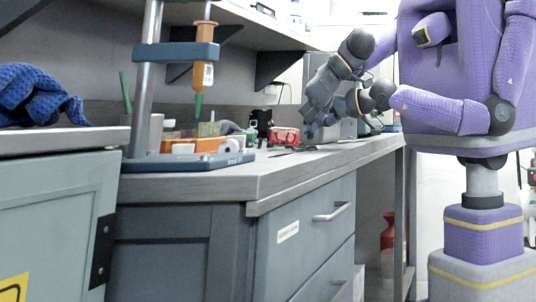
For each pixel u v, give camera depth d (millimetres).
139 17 1225
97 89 1082
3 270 420
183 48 745
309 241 815
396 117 2101
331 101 1054
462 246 1239
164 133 958
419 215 2679
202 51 744
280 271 690
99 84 1088
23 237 439
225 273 606
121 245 654
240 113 1688
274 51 1895
